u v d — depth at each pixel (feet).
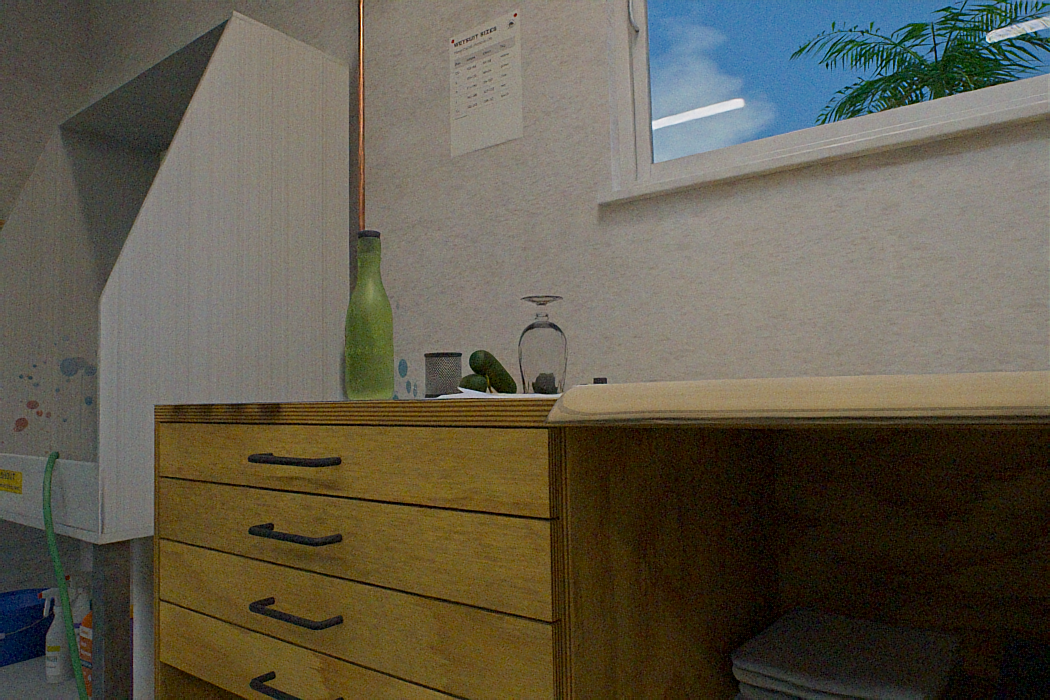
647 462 2.502
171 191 4.680
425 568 2.324
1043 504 3.047
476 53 5.296
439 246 5.456
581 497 2.123
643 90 4.609
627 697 2.294
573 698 2.037
